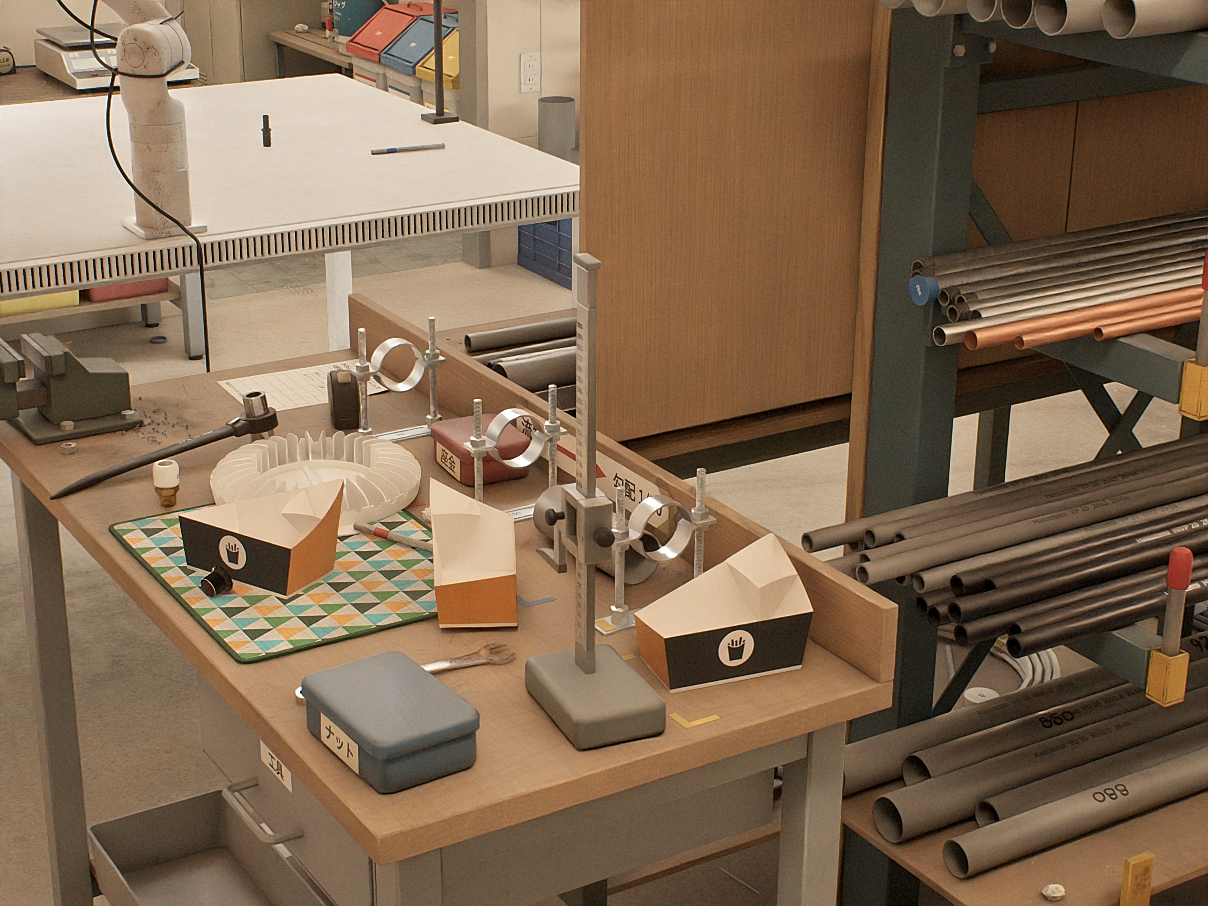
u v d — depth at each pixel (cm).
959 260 243.4
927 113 240.6
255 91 452.6
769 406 258.0
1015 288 233.0
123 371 258.7
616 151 233.8
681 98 236.3
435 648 201.1
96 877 284.5
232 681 194.3
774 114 244.1
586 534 181.4
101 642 390.8
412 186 371.0
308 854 193.1
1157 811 257.4
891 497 259.9
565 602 211.3
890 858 275.1
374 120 424.9
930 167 241.8
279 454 244.3
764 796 202.5
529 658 191.7
